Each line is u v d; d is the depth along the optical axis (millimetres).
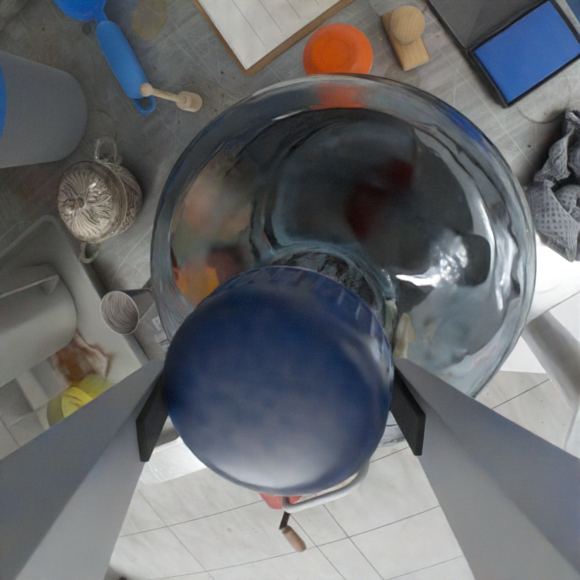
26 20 509
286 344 88
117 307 447
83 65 499
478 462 64
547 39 391
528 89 410
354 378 87
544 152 417
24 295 461
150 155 494
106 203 423
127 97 492
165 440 513
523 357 1256
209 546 1583
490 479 59
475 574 58
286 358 89
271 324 89
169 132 487
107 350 533
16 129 388
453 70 425
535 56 395
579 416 474
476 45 407
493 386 1295
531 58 396
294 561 1516
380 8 431
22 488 50
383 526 1424
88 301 530
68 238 498
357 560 1463
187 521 1585
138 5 477
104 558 57
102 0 454
